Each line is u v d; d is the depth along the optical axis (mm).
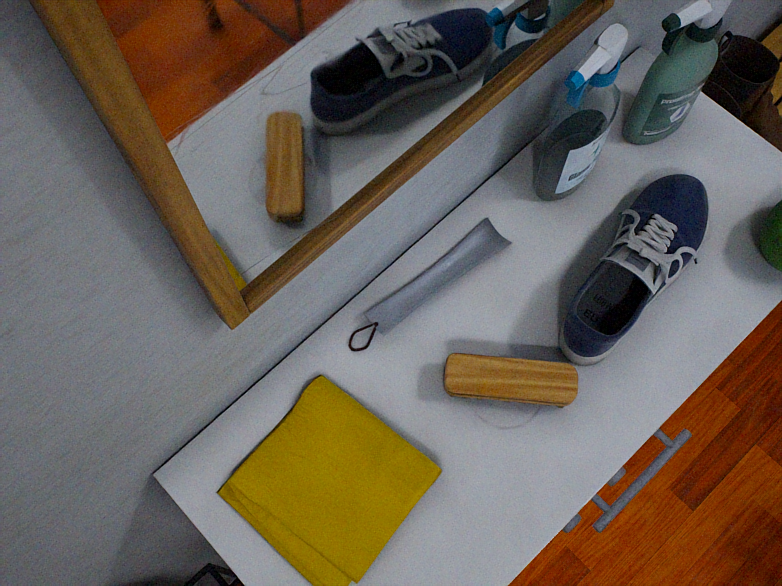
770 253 913
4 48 373
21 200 451
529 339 933
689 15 810
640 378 913
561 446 889
